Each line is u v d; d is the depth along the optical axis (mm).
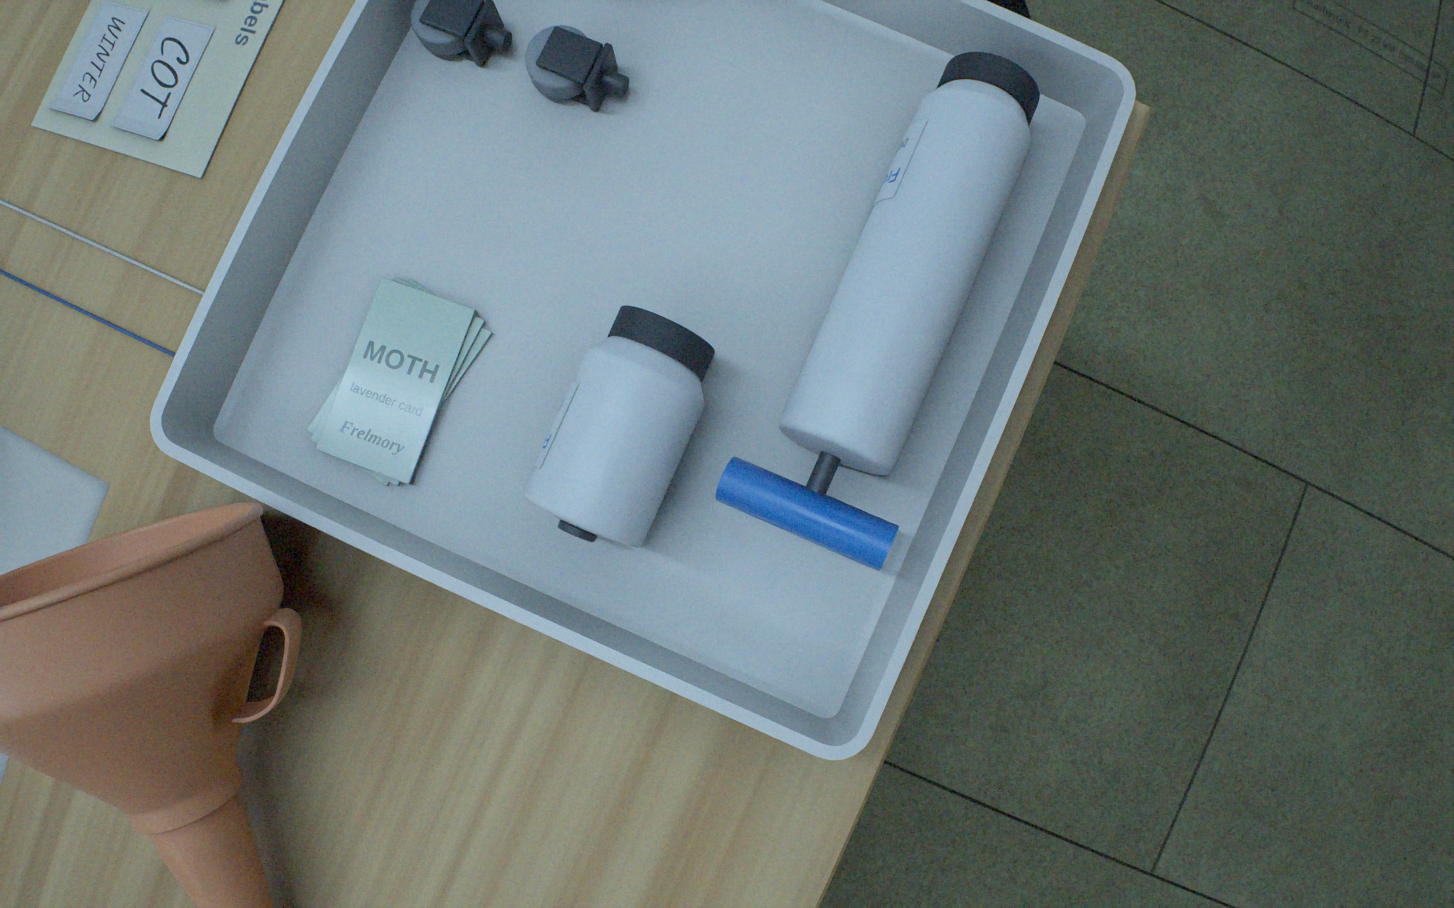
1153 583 1136
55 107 411
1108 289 1158
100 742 285
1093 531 1140
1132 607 1134
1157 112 1173
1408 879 1111
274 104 415
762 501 365
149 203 413
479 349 401
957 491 368
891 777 1123
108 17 417
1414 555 1137
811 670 395
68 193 413
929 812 1121
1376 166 1169
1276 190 1166
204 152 412
